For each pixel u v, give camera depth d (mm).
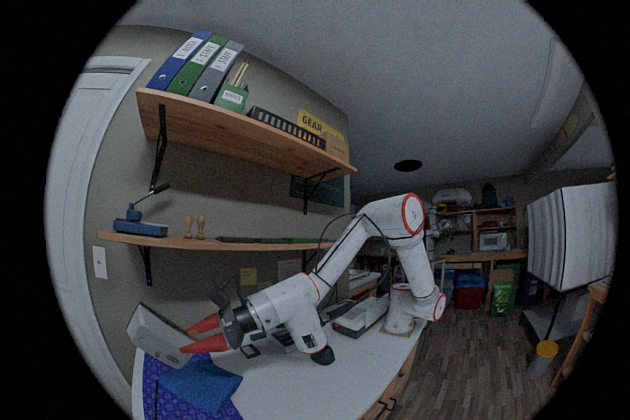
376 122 1424
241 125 410
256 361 376
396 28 463
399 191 3747
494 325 1130
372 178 3050
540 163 1022
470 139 1376
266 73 723
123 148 227
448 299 2151
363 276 1730
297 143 548
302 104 940
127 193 264
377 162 2344
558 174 981
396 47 601
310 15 421
